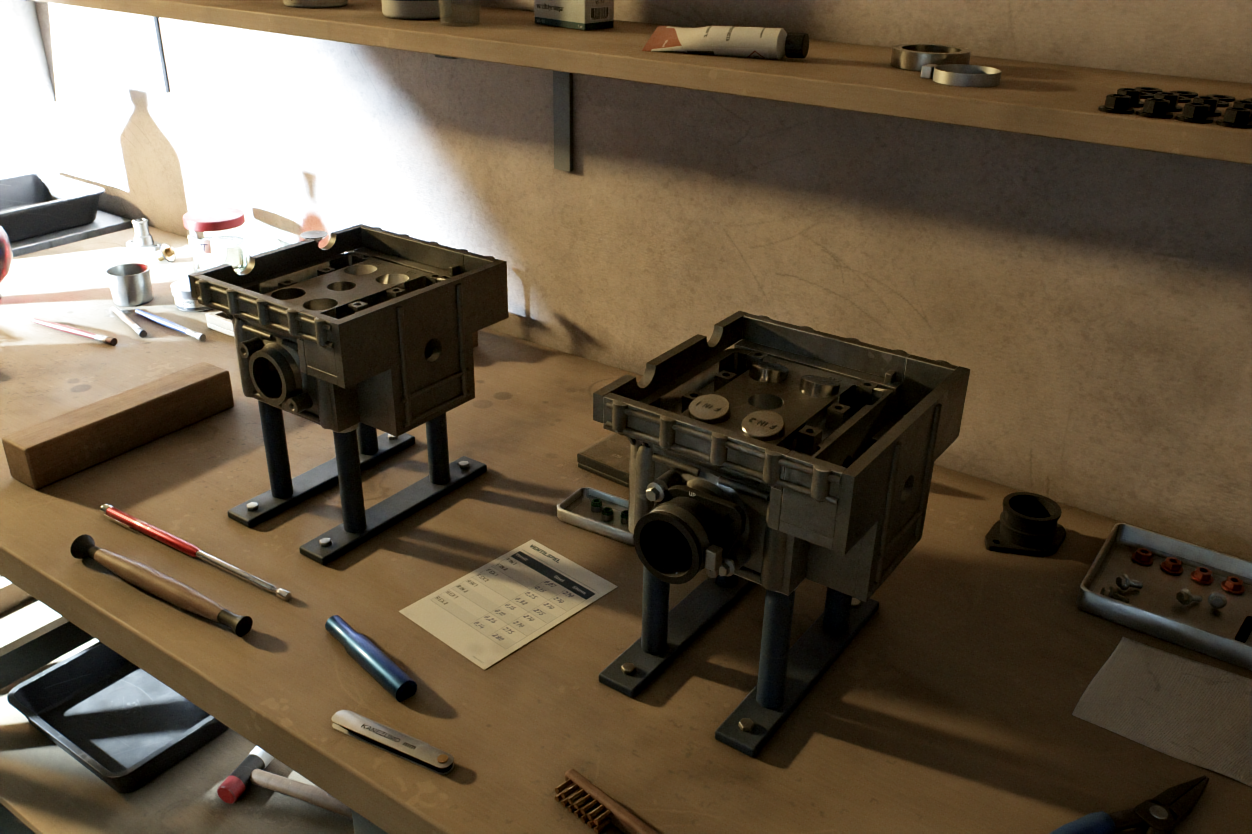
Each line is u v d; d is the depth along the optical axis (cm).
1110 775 72.5
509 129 128.6
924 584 91.9
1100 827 66.9
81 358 131.6
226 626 85.3
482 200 135.2
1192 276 90.9
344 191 149.8
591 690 79.2
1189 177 88.4
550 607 88.1
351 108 143.1
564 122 122.6
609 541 97.1
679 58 90.2
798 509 64.7
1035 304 99.4
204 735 167.4
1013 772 72.6
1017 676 81.4
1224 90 80.2
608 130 120.3
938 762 73.3
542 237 131.6
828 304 111.9
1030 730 76.2
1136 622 86.2
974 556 95.9
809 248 110.9
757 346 83.9
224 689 78.9
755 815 68.9
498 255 137.0
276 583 90.5
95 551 91.7
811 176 107.9
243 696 78.0
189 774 163.7
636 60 90.4
